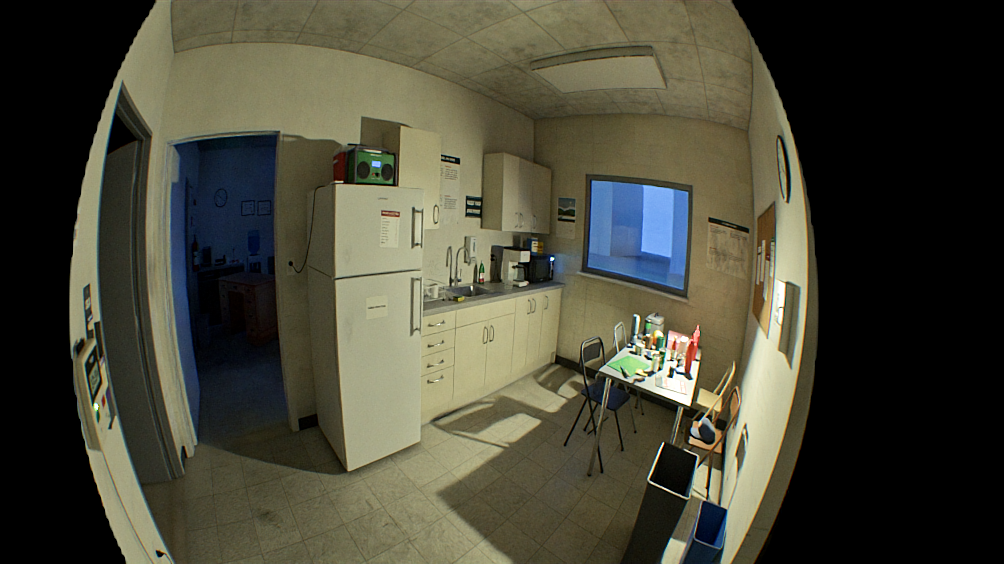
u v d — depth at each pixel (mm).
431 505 2024
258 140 4788
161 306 1658
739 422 1607
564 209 3967
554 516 1893
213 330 4675
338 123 2443
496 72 2784
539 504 2012
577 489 2107
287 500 1863
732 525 878
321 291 2176
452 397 3036
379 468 2333
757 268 1679
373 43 2242
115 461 505
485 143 3596
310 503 1890
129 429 1262
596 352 2626
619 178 3305
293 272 2419
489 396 3463
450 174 3326
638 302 3275
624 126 3102
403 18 1892
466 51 2408
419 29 2060
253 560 1332
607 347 3659
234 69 1719
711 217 2390
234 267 4973
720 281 2380
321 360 2348
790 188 547
